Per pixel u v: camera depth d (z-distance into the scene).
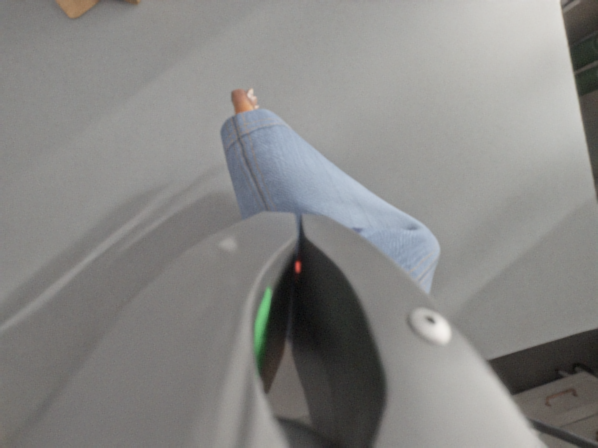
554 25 0.323
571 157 0.328
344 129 0.302
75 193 0.278
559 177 0.327
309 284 0.071
